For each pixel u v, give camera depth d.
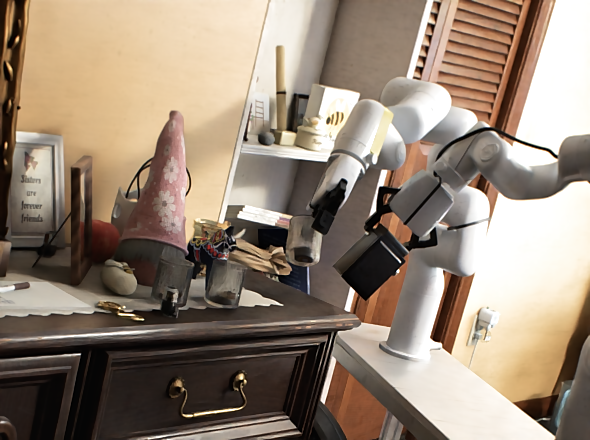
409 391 2.805
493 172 2.453
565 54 4.348
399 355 3.063
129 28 2.500
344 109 3.215
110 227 2.433
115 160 2.603
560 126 4.511
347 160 2.424
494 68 4.109
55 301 2.106
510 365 4.920
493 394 2.957
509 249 4.567
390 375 2.892
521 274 4.708
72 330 2.004
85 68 2.455
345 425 4.227
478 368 4.730
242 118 2.845
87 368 2.082
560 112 4.473
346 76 3.356
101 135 2.549
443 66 3.892
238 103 2.816
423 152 3.977
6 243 2.163
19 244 2.391
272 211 3.253
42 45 2.358
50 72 2.395
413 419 2.706
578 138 2.368
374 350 3.072
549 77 4.325
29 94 2.378
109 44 2.477
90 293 2.229
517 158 2.468
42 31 2.346
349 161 2.424
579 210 4.869
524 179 2.497
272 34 3.201
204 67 2.695
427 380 2.930
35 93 2.387
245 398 2.419
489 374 4.815
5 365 1.932
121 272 2.246
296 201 3.491
